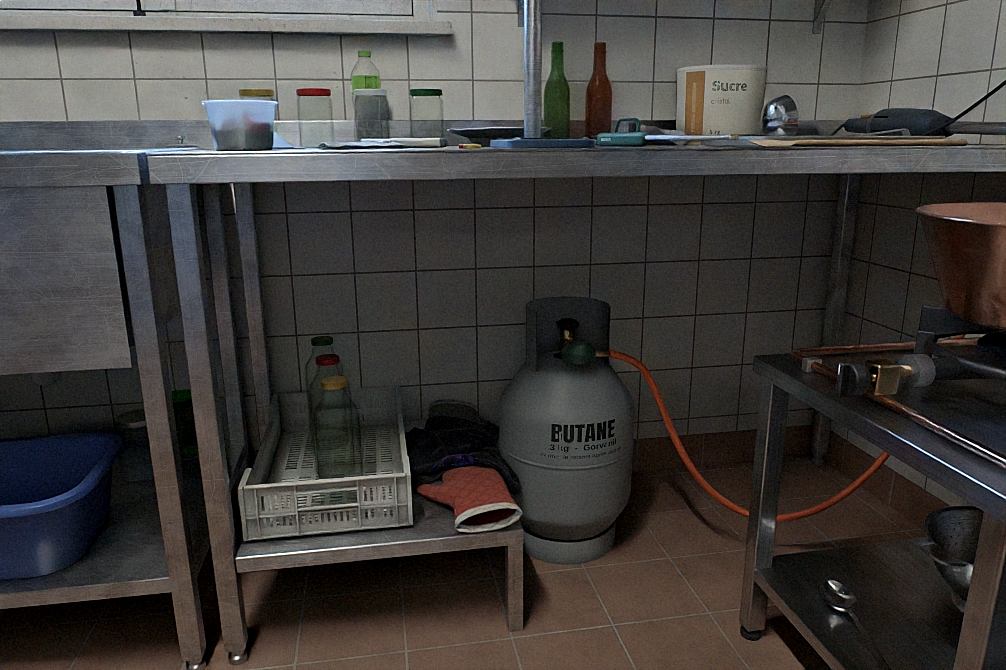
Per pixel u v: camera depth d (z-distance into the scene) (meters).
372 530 1.327
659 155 1.159
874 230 1.846
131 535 1.350
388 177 1.093
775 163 1.197
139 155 1.033
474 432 1.655
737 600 1.471
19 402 1.704
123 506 1.458
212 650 1.335
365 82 1.559
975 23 1.500
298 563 1.262
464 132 1.390
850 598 1.204
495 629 1.390
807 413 2.101
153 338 1.114
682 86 1.621
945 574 1.162
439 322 1.836
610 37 1.730
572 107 1.757
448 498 1.390
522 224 1.809
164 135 1.599
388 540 1.293
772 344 2.022
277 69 1.619
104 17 1.499
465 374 1.884
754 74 1.559
